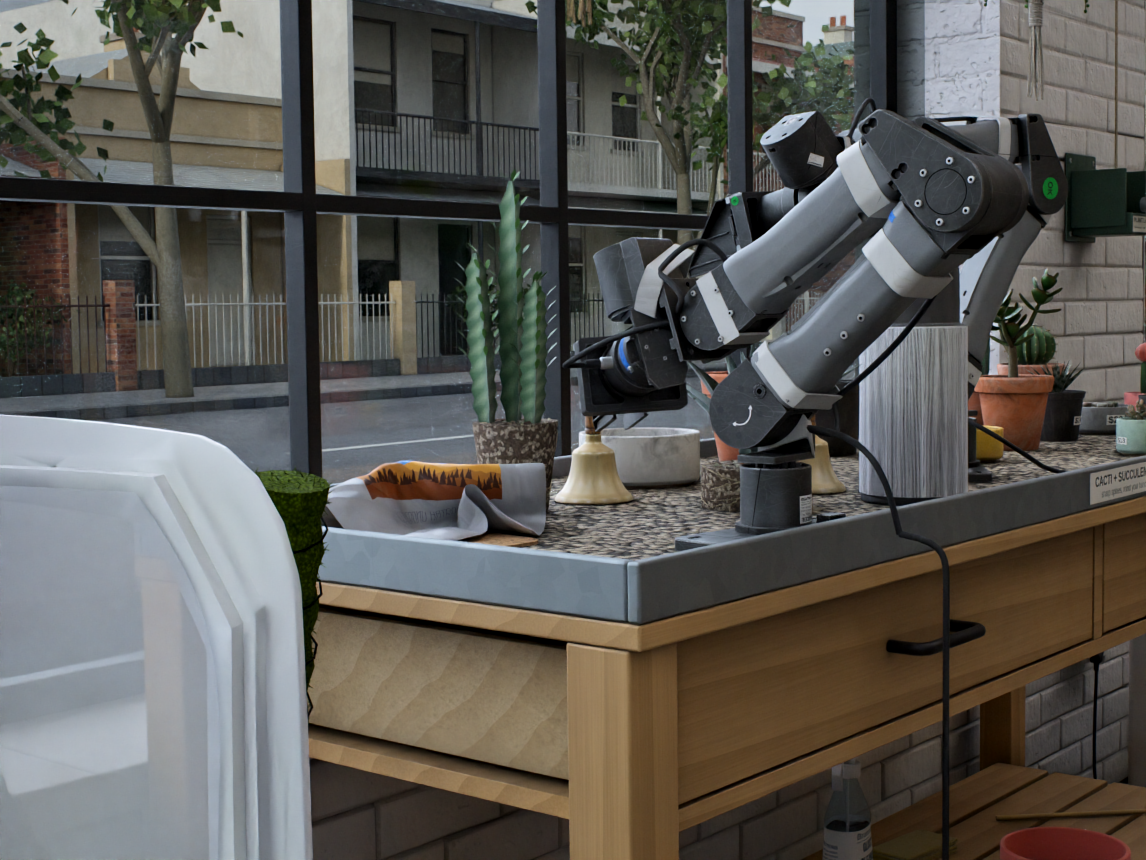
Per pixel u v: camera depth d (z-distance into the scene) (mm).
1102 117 3364
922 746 2858
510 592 1275
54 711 538
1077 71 3265
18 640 552
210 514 549
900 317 1686
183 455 568
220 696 510
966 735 2979
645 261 1485
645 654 1221
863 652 1506
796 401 1397
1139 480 1924
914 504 1517
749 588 1306
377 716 1491
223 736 506
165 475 561
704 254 1949
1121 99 3443
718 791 1341
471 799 1980
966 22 3036
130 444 585
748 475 1426
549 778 1384
